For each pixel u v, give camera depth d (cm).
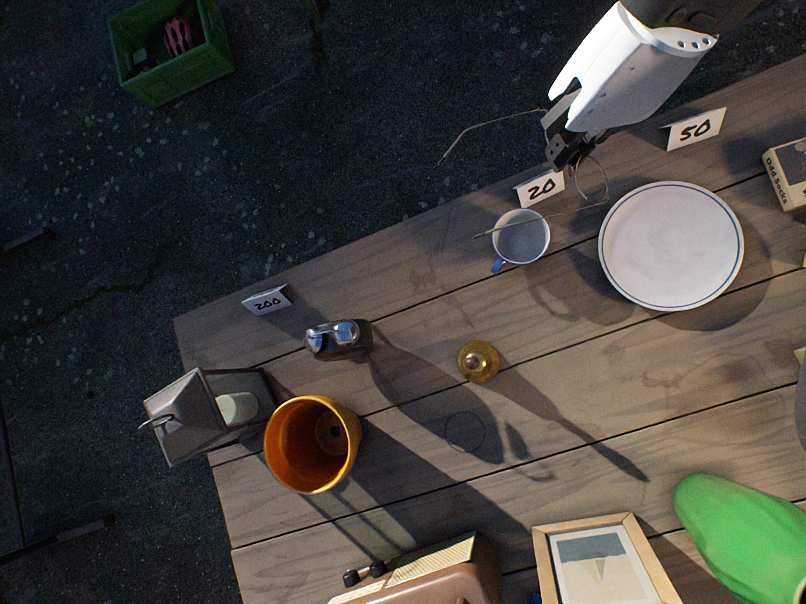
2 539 185.3
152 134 187.6
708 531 51.4
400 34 166.3
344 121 168.0
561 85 40.5
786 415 65.2
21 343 192.9
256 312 84.7
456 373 76.4
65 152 197.4
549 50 153.2
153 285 180.4
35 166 200.5
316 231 166.3
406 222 80.8
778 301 66.7
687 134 69.8
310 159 169.7
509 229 74.9
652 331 70.2
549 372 73.0
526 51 155.0
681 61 36.3
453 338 77.0
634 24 33.8
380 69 166.7
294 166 171.0
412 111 162.3
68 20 204.0
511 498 72.5
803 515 46.7
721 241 68.2
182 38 173.8
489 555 67.3
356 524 77.8
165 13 179.6
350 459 66.0
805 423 38.0
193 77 178.5
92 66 198.5
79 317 187.3
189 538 166.4
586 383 71.6
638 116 42.9
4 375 193.3
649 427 69.1
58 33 204.7
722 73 140.3
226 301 87.6
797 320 66.0
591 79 37.4
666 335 69.7
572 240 74.1
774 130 69.0
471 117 157.1
